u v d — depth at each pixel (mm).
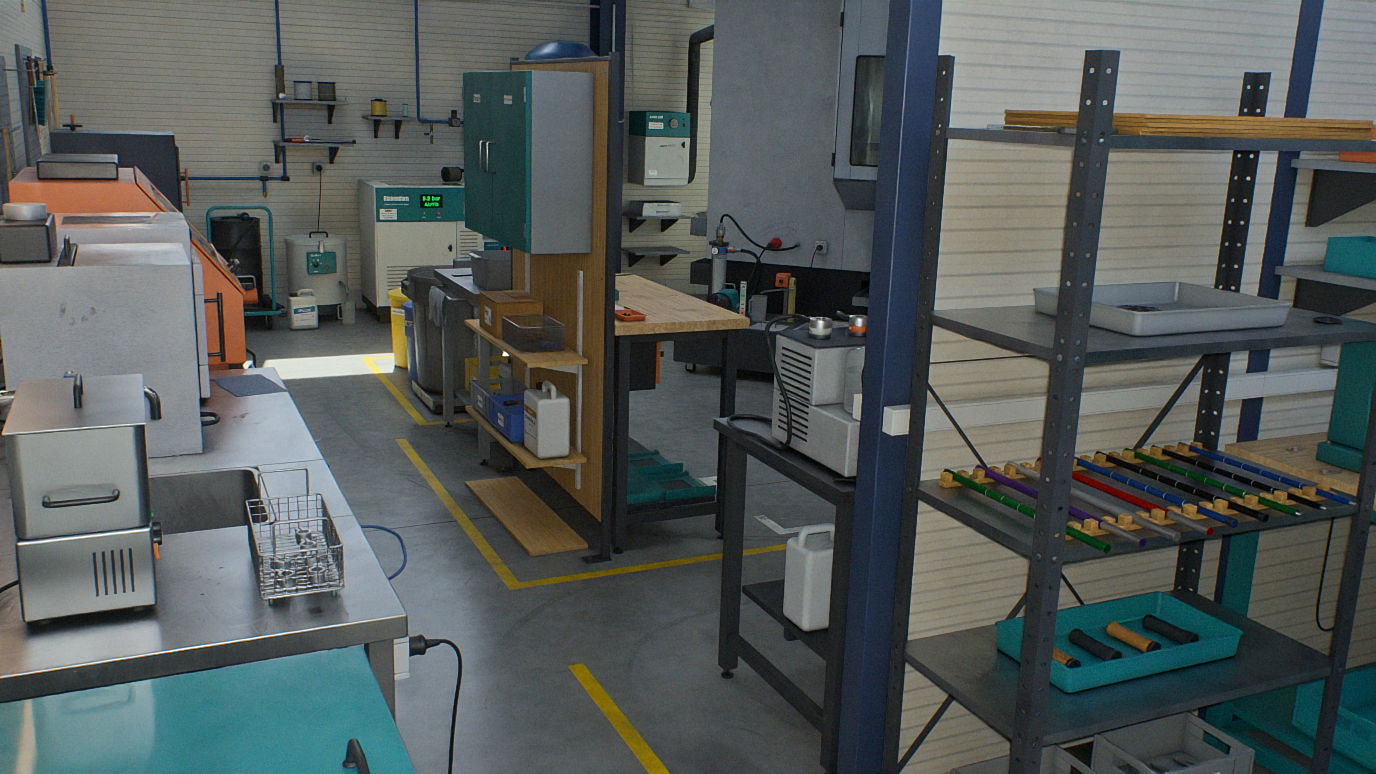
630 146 9992
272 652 1767
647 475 4916
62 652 1687
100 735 1408
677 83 10132
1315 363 3186
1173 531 2244
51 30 8121
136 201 3269
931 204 2428
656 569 4376
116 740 1398
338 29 8888
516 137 4239
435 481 5278
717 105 7765
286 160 8936
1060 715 2370
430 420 6261
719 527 4680
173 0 8389
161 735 1412
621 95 9691
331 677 1562
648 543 4629
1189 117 2139
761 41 7570
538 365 4325
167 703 1485
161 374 2543
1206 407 2926
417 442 5860
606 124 4115
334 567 1966
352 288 9352
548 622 3905
